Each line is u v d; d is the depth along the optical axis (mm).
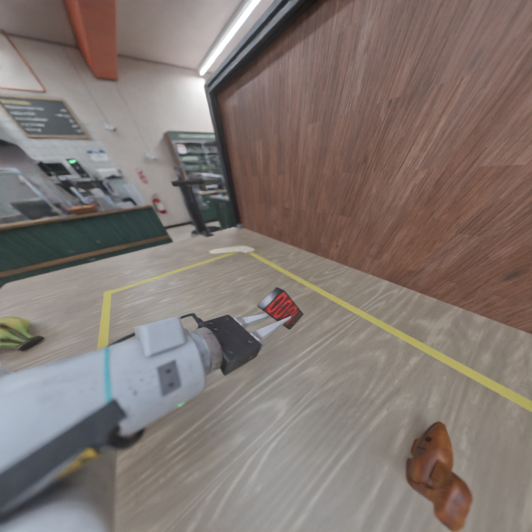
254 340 221
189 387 147
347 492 203
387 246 491
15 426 91
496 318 387
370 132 386
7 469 82
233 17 1789
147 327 148
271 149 633
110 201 1315
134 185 3105
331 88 398
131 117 2577
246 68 538
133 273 730
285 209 750
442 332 376
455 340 358
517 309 353
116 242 1519
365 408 271
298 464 225
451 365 316
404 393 284
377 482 208
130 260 853
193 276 669
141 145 2827
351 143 426
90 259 1490
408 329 389
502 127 261
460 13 241
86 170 2554
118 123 2544
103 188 2901
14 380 110
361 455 228
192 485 217
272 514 194
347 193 500
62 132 2312
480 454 221
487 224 324
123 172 2913
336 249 645
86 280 708
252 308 488
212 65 2566
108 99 2360
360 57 337
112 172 2743
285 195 704
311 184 579
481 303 394
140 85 2435
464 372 304
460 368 311
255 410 280
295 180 623
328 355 351
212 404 292
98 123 2442
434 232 392
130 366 133
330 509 194
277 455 234
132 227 1514
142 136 2768
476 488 199
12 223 1149
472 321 395
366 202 472
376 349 354
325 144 475
